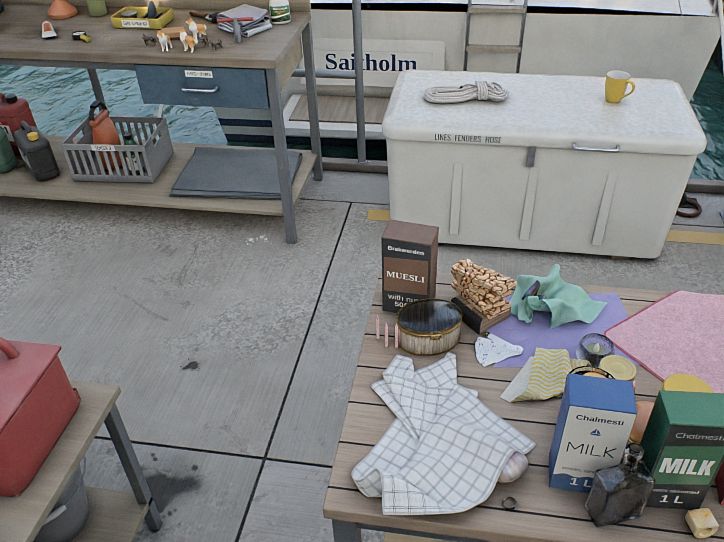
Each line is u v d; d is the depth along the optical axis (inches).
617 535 39.60
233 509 78.59
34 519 52.80
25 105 131.56
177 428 88.13
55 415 57.94
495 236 114.08
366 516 41.23
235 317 104.92
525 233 112.08
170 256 117.92
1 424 51.26
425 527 40.92
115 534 70.47
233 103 104.02
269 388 93.19
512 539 40.18
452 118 103.88
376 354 51.78
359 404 47.92
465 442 43.84
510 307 52.36
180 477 82.21
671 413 36.69
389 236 51.12
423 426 45.67
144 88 104.93
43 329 103.88
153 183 125.46
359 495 42.14
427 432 44.79
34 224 126.99
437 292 57.39
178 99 105.15
